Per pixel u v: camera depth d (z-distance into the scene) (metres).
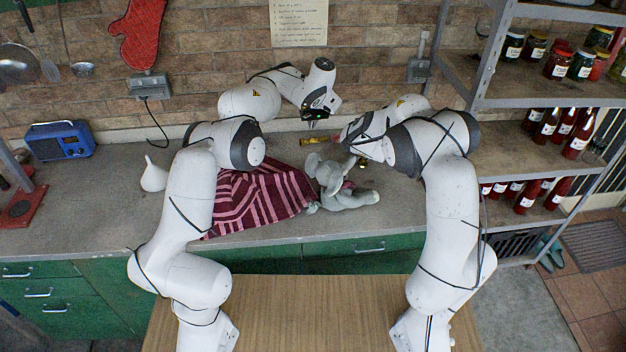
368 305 1.101
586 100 1.181
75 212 1.228
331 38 1.329
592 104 1.198
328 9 1.250
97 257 1.129
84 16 1.143
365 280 1.165
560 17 0.941
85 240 1.141
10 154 1.160
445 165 0.669
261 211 1.250
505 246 1.915
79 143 1.374
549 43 1.436
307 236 1.183
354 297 1.120
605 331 1.802
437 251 0.730
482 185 1.746
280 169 1.409
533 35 1.289
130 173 1.382
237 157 0.767
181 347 0.910
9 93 1.286
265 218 1.228
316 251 1.291
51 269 1.188
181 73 1.357
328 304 1.101
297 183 1.355
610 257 2.161
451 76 1.263
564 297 1.971
